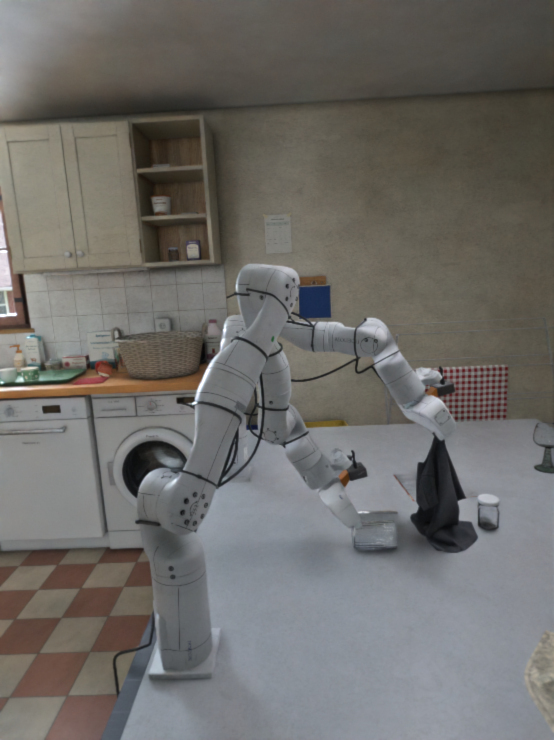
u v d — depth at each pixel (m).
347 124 2.660
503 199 2.717
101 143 2.397
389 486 1.514
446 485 1.184
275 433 1.052
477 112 2.636
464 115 2.640
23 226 2.479
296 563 1.135
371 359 2.902
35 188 2.443
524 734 0.694
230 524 1.331
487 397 2.426
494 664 0.819
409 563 1.112
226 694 0.787
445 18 1.821
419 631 0.902
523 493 1.422
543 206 2.720
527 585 1.015
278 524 1.318
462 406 2.438
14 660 1.851
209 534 1.285
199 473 0.784
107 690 1.692
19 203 2.458
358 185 2.718
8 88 2.247
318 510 1.384
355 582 1.054
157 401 2.405
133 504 2.467
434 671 0.811
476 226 2.747
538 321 2.840
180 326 2.879
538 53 2.167
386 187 2.717
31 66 2.037
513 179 2.696
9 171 2.424
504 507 1.346
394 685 0.788
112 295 2.852
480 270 2.792
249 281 0.910
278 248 2.789
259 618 0.958
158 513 0.766
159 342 2.342
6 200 2.450
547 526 1.238
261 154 2.697
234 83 2.324
